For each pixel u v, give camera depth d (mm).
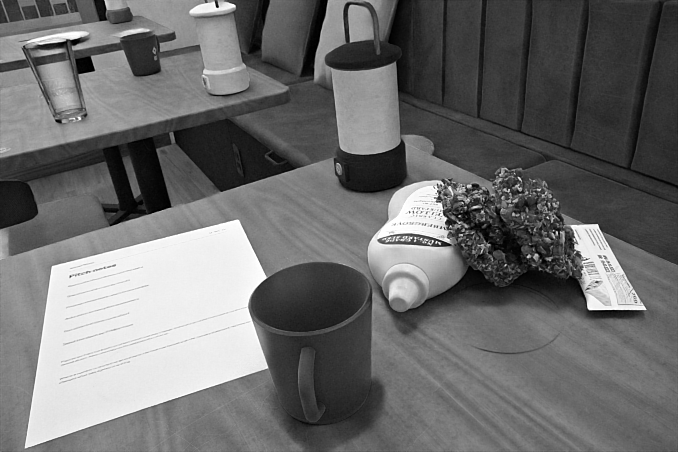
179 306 577
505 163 1385
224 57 1216
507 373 453
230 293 588
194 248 676
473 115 1694
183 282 615
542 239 486
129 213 2476
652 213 1115
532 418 413
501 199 512
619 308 492
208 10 1169
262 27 2984
